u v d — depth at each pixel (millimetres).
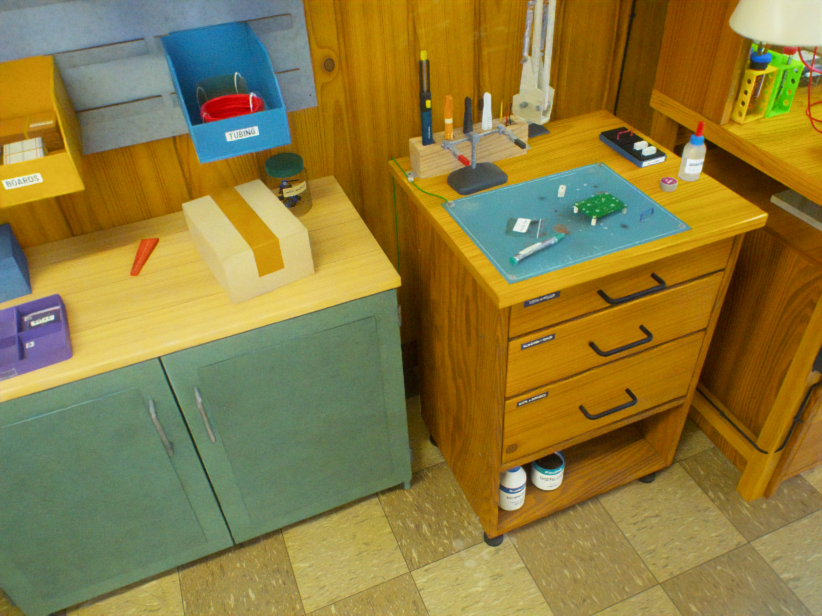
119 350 1053
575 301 1052
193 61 1186
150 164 1290
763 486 1487
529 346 1074
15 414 1032
